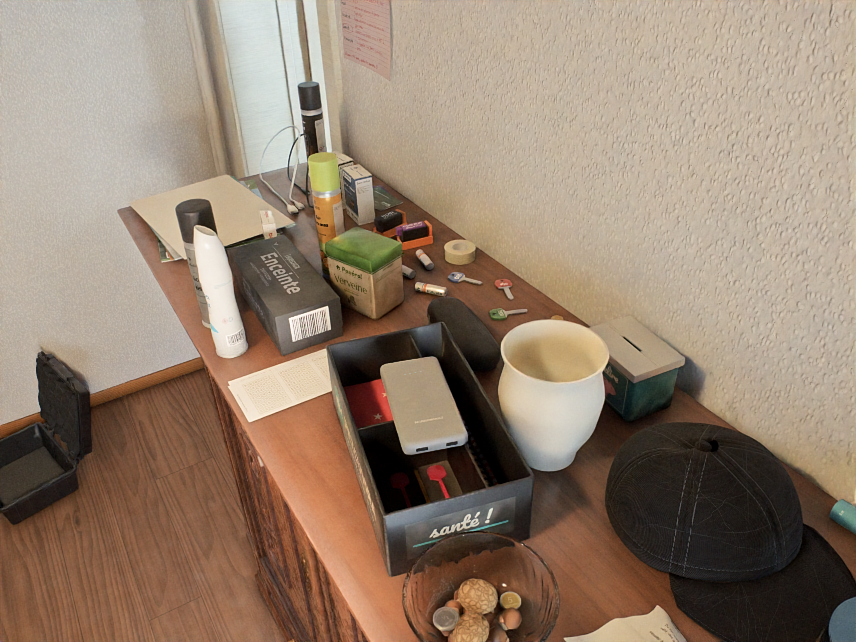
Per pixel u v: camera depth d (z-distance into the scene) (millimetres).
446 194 1328
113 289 2636
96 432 2683
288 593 1597
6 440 2518
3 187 2284
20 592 2116
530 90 1025
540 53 981
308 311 994
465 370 841
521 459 709
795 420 807
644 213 909
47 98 2230
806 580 655
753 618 637
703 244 842
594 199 982
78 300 2587
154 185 2534
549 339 813
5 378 2582
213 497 2402
